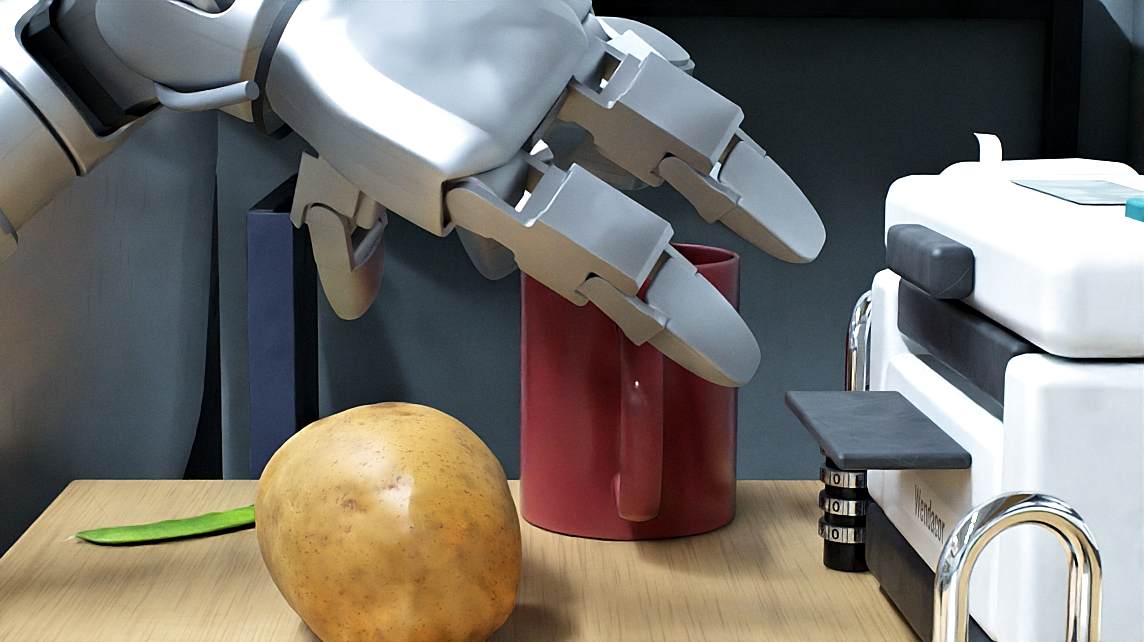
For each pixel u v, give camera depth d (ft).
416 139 2.007
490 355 5.932
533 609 2.200
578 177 2.037
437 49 2.068
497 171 2.024
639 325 2.030
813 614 2.186
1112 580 1.651
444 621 1.955
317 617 1.994
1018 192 2.008
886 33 5.816
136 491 2.717
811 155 5.862
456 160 2.001
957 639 1.388
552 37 2.104
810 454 5.988
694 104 2.142
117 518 2.576
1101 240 1.629
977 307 1.845
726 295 2.493
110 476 2.967
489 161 2.010
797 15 5.729
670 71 2.156
